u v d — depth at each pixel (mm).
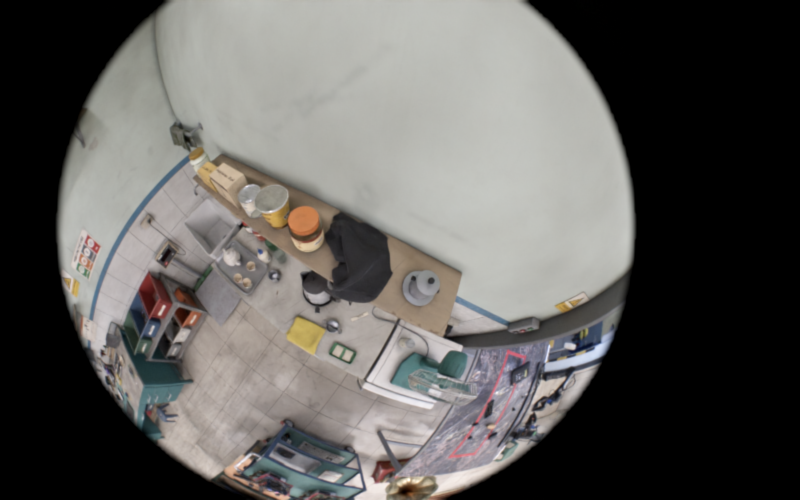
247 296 904
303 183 555
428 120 230
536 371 498
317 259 462
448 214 345
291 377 1254
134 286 771
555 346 990
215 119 525
